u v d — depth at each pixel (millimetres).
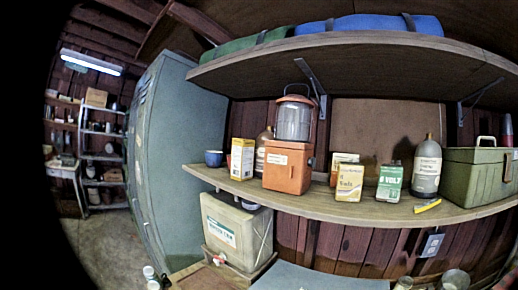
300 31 369
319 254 617
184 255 423
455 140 408
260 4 484
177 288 216
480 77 200
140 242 690
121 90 1232
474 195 175
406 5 368
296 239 671
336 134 663
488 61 136
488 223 262
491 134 356
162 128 442
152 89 381
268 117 806
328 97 612
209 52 498
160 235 345
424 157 343
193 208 559
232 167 458
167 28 498
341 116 663
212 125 707
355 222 258
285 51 319
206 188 656
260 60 364
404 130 558
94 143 730
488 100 279
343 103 666
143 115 387
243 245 409
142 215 411
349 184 354
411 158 533
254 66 400
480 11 163
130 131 582
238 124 880
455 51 178
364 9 463
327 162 662
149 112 380
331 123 676
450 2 238
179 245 420
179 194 499
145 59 734
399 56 267
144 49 602
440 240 319
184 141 549
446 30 387
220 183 393
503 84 152
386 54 274
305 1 469
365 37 253
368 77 404
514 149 120
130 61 1267
